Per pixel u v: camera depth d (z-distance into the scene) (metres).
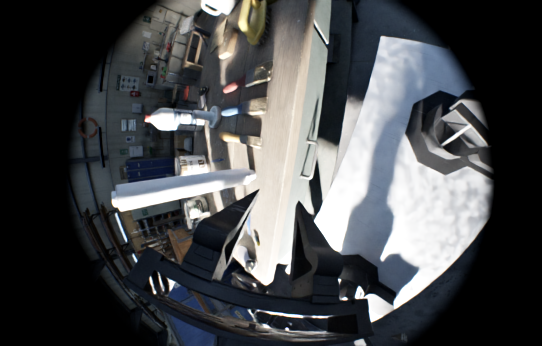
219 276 0.075
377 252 0.345
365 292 0.342
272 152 0.309
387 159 0.311
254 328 0.050
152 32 2.206
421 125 0.233
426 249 0.248
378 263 0.343
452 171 0.196
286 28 0.228
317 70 0.313
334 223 0.433
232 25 0.348
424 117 0.224
